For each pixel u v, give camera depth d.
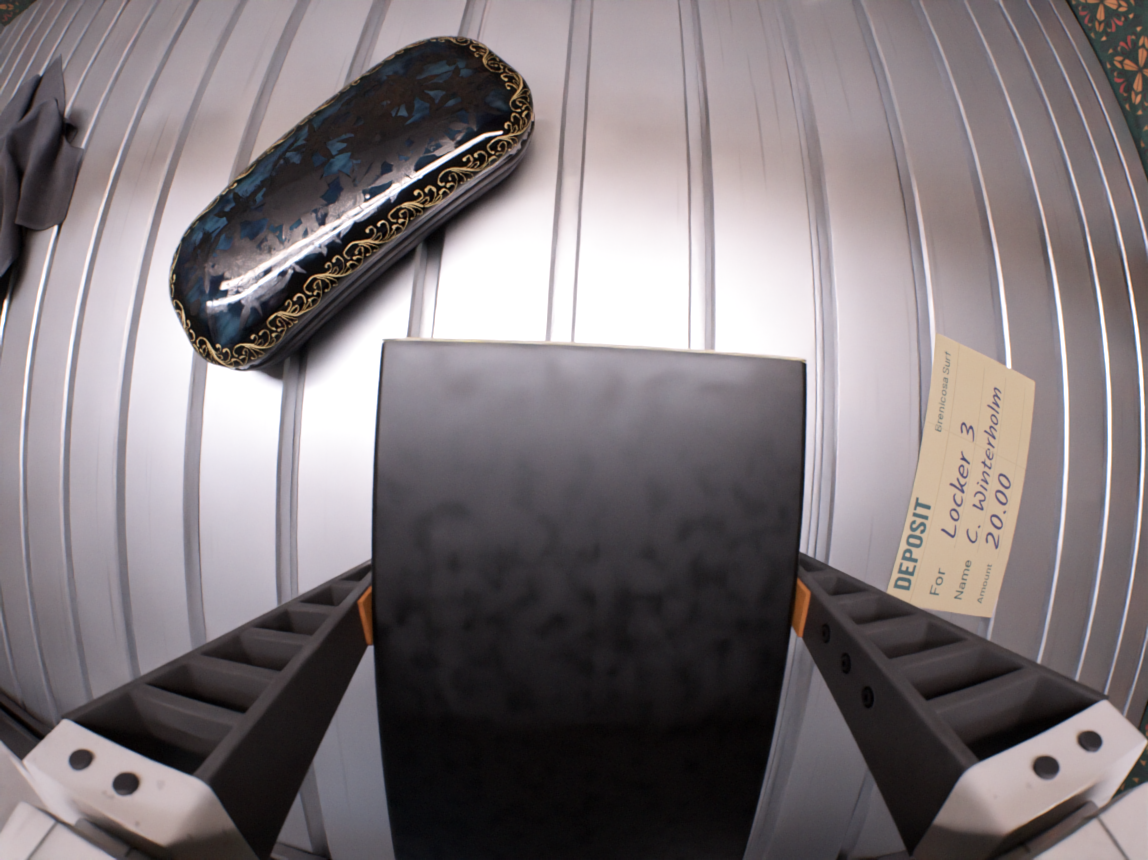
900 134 0.207
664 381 0.104
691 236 0.214
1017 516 0.196
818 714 0.192
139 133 0.207
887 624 0.081
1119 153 0.209
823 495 0.205
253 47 0.208
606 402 0.104
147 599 0.195
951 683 0.069
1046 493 0.196
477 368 0.104
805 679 0.196
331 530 0.197
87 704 0.050
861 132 0.204
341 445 0.198
